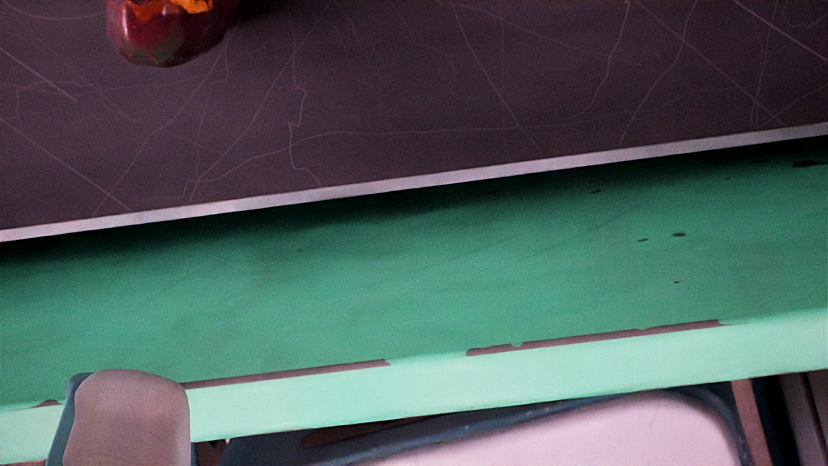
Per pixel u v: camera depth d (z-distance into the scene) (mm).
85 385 194
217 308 402
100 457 179
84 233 496
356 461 837
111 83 441
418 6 430
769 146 473
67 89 442
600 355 343
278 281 417
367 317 378
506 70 432
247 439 904
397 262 417
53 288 442
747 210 415
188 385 353
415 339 359
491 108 435
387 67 434
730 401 834
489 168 444
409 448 833
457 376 346
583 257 397
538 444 815
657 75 429
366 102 437
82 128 444
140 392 192
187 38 386
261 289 412
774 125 430
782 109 429
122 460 179
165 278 435
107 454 179
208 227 480
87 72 440
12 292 445
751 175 446
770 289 355
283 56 436
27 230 457
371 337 364
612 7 426
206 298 412
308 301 397
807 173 439
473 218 446
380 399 349
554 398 347
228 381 352
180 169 445
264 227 471
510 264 401
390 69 434
